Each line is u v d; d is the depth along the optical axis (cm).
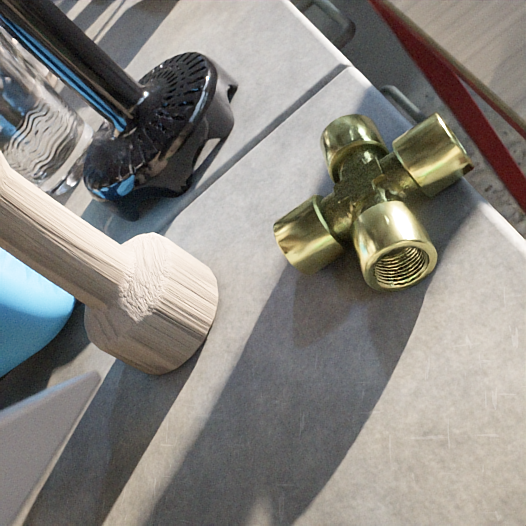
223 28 38.6
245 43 35.3
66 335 26.6
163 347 20.1
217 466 17.4
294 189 24.2
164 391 20.8
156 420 20.0
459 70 40.3
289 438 16.9
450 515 13.1
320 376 17.8
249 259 23.0
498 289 16.6
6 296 21.5
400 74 166.1
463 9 42.0
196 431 18.8
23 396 25.5
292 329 19.6
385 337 17.6
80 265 18.7
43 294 23.5
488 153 77.6
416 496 13.8
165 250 21.1
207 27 40.3
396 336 17.4
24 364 27.1
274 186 25.0
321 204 19.8
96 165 29.8
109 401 22.0
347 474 15.2
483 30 39.3
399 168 19.1
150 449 19.3
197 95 28.7
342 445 15.9
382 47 179.2
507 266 17.0
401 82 163.7
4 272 21.8
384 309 18.2
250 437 17.6
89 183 29.4
